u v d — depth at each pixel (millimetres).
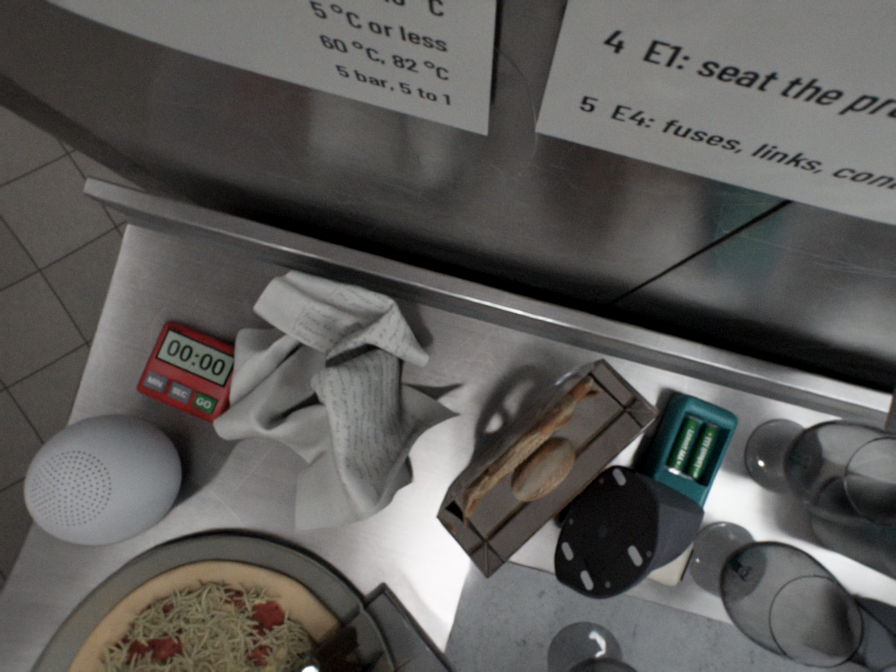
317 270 521
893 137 153
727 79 145
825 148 164
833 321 358
